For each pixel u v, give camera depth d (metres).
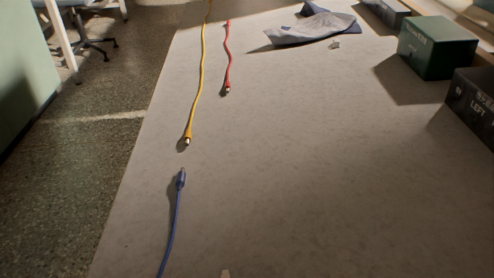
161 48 2.759
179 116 0.466
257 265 0.283
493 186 0.344
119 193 0.354
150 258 0.291
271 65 0.583
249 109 0.474
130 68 2.480
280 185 0.355
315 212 0.325
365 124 0.436
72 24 3.319
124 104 2.077
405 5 0.699
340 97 0.491
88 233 1.315
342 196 0.340
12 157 1.704
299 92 0.507
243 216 0.324
